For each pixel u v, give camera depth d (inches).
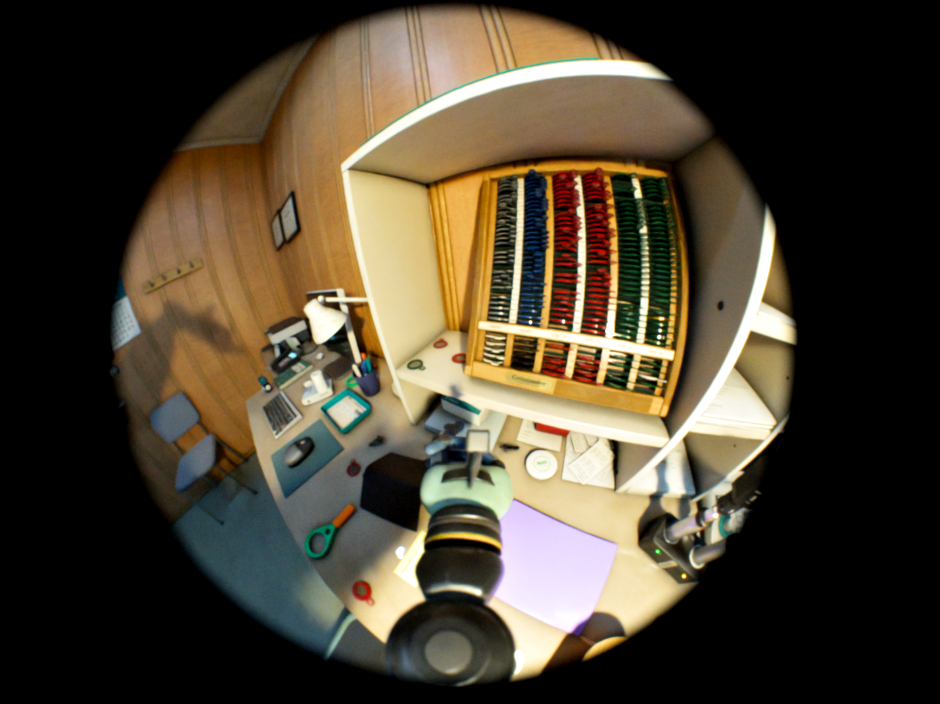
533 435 16.65
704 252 4.30
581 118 4.22
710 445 6.13
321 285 35.25
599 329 9.30
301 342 46.33
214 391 31.52
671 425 6.31
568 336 9.88
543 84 2.78
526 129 6.10
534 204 10.35
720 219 2.62
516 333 11.48
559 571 6.04
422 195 14.64
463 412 18.29
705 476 5.36
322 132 15.76
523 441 16.28
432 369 15.58
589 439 14.39
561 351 11.29
